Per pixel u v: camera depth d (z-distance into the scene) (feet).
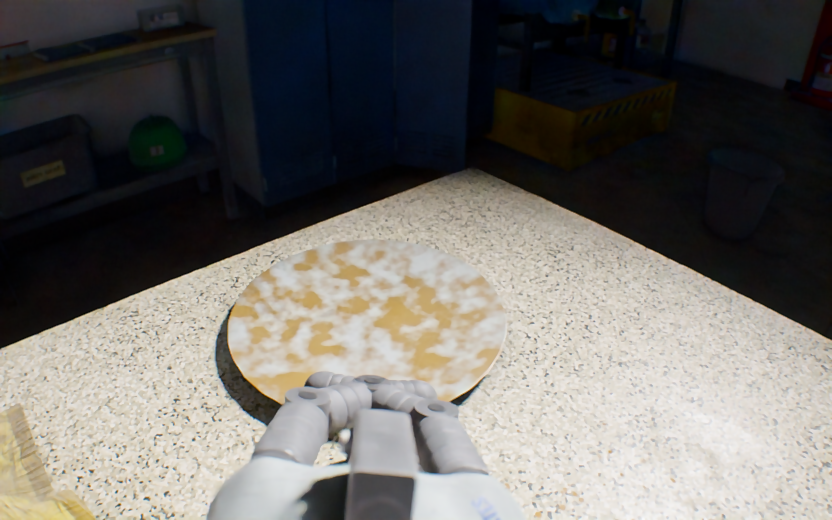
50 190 5.241
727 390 1.181
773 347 1.297
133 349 1.317
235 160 6.872
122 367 1.261
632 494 0.970
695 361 1.269
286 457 0.521
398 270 1.577
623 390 1.200
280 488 0.442
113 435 1.086
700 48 14.334
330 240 1.756
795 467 0.988
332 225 1.836
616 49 9.461
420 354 1.286
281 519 0.414
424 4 6.339
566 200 7.259
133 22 5.966
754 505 0.925
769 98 12.090
